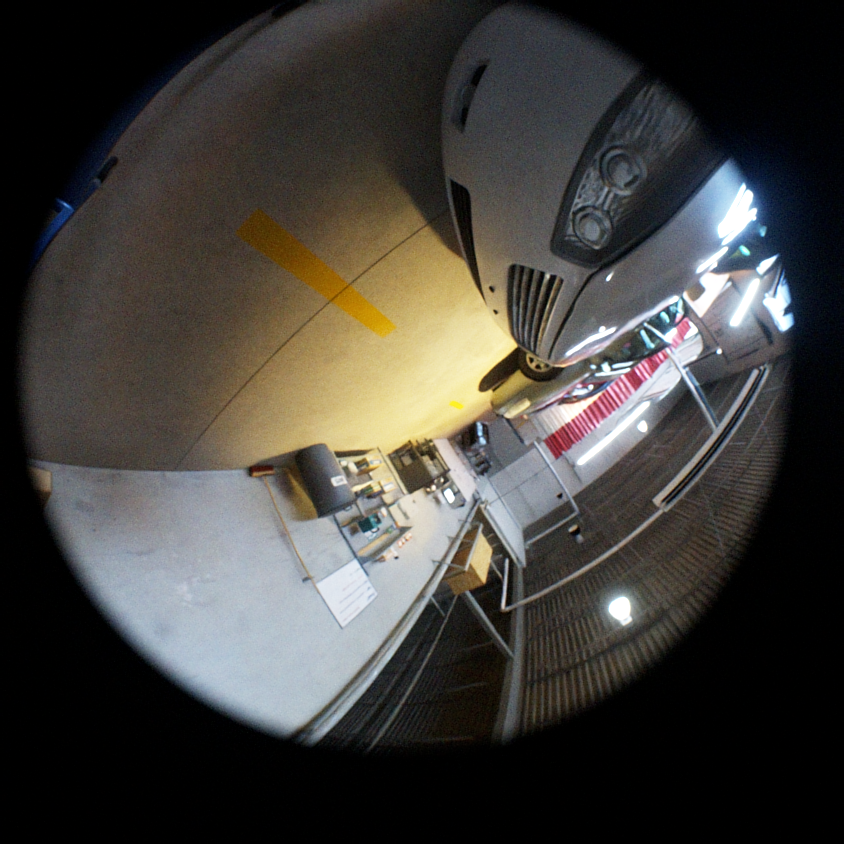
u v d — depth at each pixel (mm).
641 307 607
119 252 452
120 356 684
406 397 2866
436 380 2924
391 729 2099
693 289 1231
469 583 3794
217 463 1832
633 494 6914
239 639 997
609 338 860
